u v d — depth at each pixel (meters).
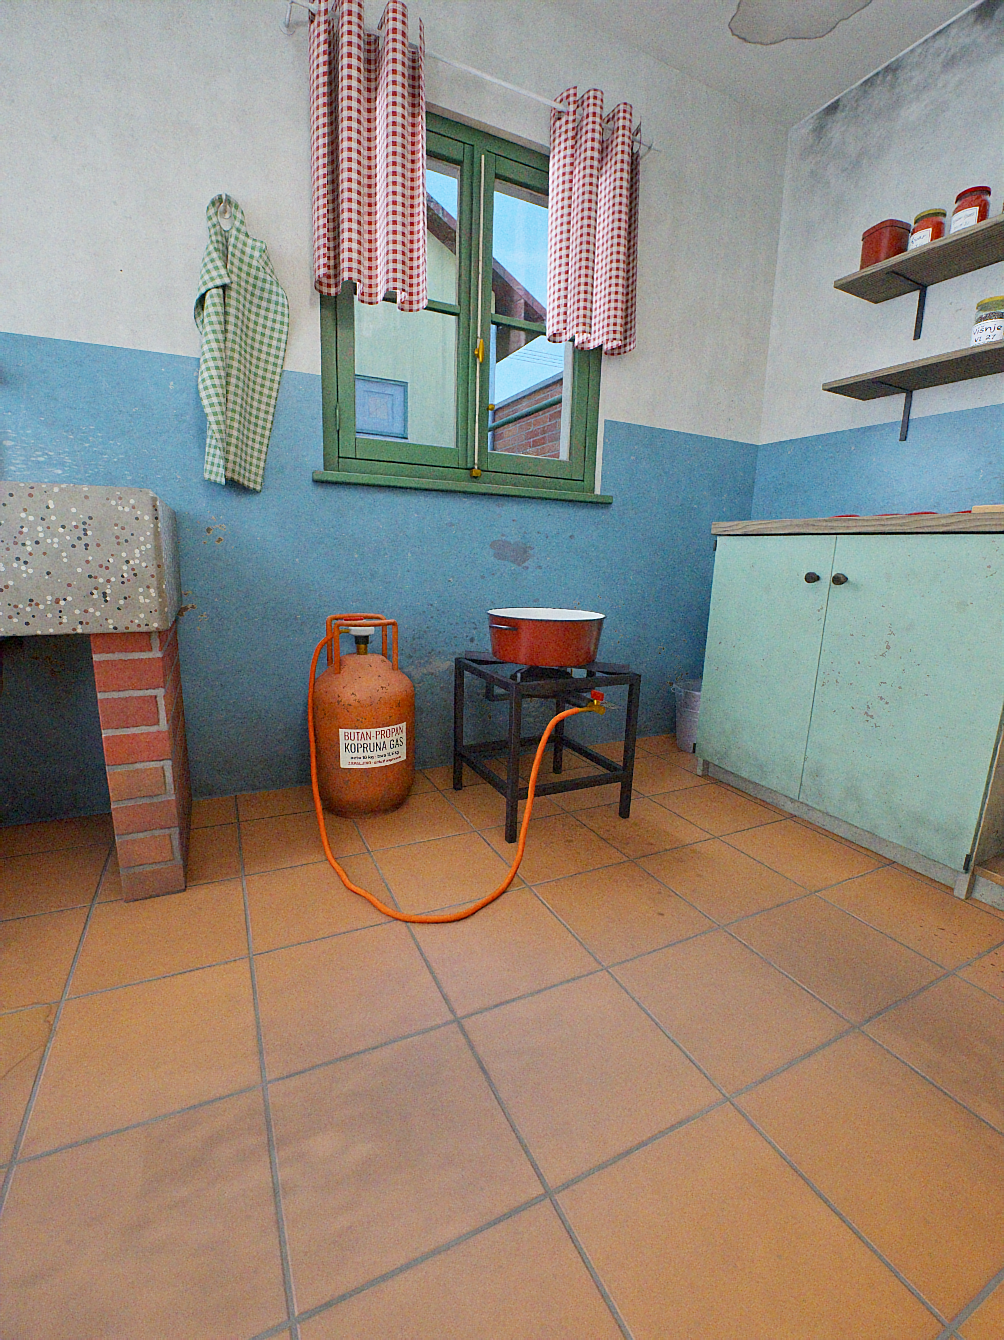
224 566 1.634
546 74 1.741
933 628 1.321
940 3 1.614
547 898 1.290
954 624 1.281
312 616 1.770
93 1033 0.882
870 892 1.340
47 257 1.326
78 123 1.297
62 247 1.334
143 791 1.188
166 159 1.385
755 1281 0.593
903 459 1.917
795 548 1.631
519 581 2.060
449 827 1.613
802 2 1.649
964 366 1.613
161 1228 0.624
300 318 1.590
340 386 1.704
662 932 1.181
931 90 1.732
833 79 1.927
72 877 1.301
